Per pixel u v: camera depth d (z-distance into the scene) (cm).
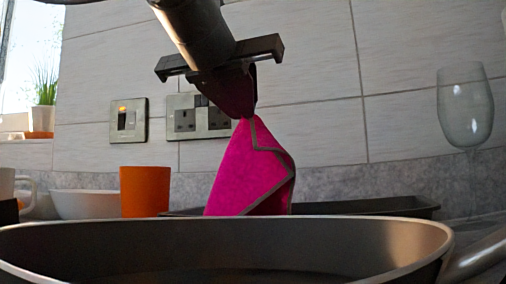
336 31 62.7
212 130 66.8
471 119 50.1
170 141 70.7
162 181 50.7
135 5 82.7
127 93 77.6
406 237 22.4
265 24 68.5
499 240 12.0
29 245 23.1
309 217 31.4
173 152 69.8
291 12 67.0
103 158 76.1
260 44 40.2
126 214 49.2
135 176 49.8
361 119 57.5
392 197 50.1
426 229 20.2
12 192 52.9
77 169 78.3
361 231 27.0
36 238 24.2
